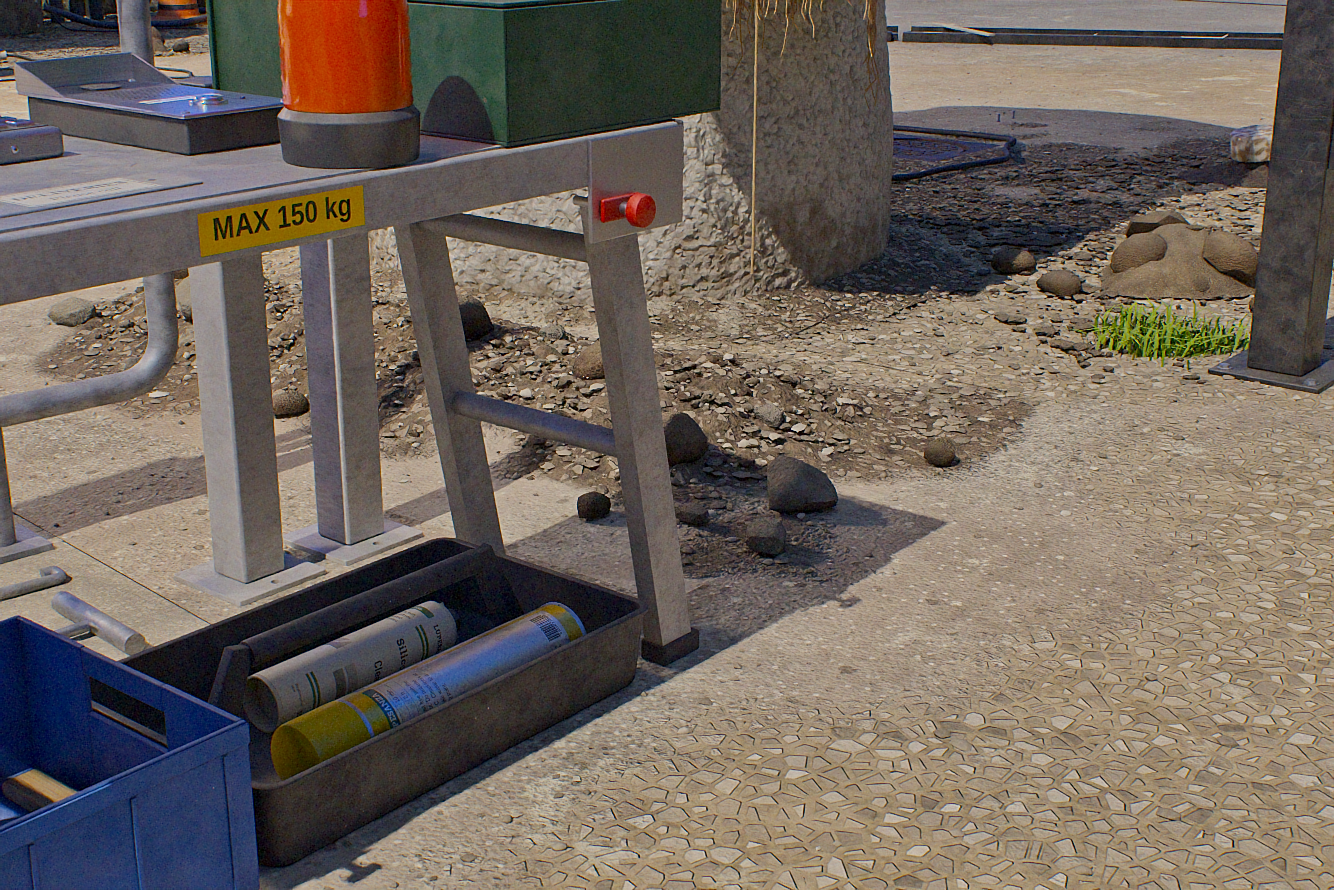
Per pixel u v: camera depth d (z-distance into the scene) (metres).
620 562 1.827
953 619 1.691
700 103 1.410
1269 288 2.458
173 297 1.918
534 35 1.248
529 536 1.896
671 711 1.507
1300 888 1.249
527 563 1.628
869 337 2.705
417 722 1.329
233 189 1.084
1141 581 1.782
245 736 1.187
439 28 1.262
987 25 7.856
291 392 2.282
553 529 1.916
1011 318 2.792
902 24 7.894
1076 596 1.745
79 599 1.681
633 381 1.475
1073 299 2.963
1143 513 1.968
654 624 1.580
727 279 2.817
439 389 1.632
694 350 2.616
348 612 1.422
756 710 1.509
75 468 2.105
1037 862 1.281
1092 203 3.778
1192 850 1.297
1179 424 2.280
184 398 2.372
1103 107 5.233
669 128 1.372
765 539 1.833
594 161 1.311
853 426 2.221
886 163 3.065
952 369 2.525
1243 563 1.828
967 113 5.101
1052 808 1.354
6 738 1.363
